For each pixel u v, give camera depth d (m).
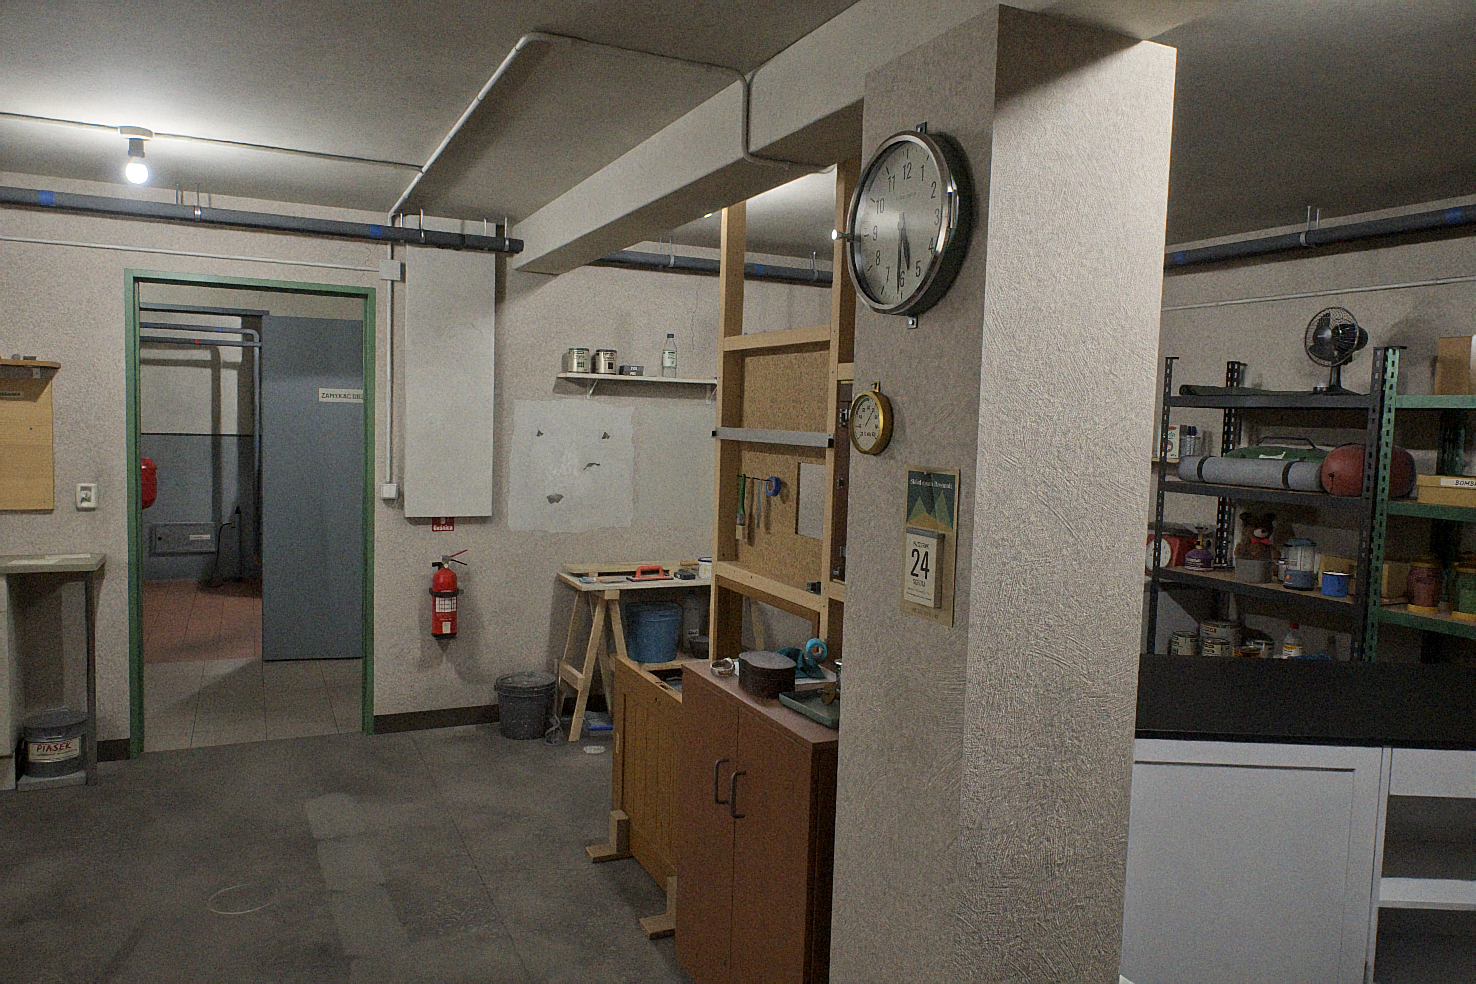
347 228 4.247
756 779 2.270
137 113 3.059
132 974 2.676
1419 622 3.300
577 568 4.825
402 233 4.341
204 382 8.512
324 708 5.055
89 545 4.139
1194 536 4.595
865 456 1.917
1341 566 3.780
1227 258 4.211
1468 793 2.058
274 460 5.849
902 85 1.804
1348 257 3.948
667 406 5.166
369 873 3.291
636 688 3.404
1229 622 4.279
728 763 2.403
